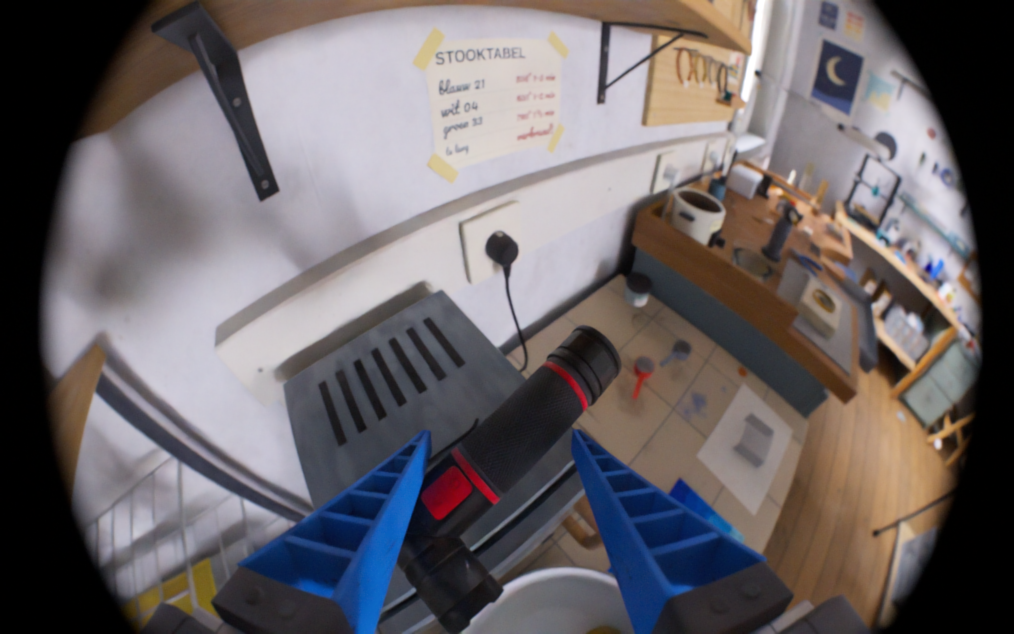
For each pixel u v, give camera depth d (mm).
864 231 1104
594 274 705
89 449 119
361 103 223
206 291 204
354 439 214
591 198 469
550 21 277
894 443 908
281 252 247
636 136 518
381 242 296
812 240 676
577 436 130
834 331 389
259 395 262
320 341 290
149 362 175
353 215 283
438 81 254
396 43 207
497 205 355
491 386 246
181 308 189
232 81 134
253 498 297
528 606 296
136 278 141
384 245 292
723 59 539
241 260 220
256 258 231
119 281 127
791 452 393
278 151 197
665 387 513
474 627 244
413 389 245
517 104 329
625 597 62
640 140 533
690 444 437
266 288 252
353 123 230
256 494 305
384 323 296
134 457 177
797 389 443
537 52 297
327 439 212
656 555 57
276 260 247
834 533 754
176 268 171
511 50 277
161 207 139
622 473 97
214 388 248
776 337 456
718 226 547
